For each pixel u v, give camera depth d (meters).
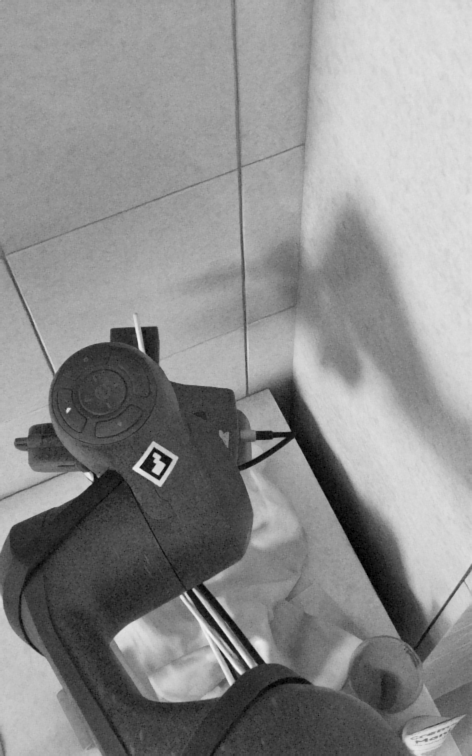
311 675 0.965
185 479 0.626
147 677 0.986
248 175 0.778
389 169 0.635
